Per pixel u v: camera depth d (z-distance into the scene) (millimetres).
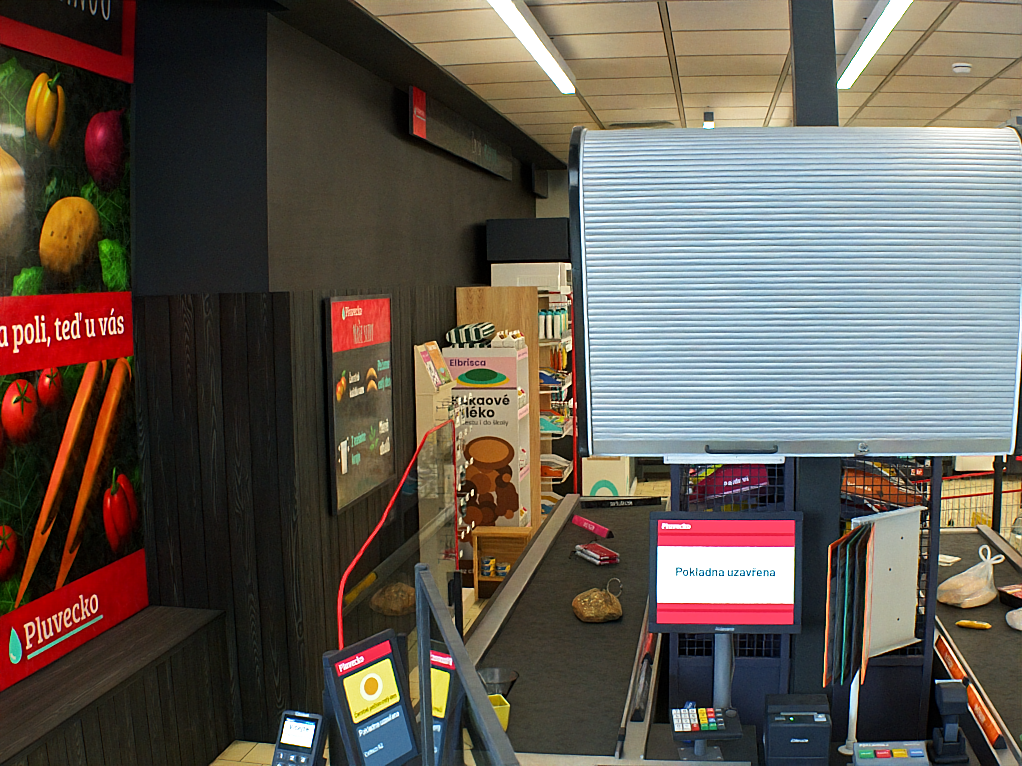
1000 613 3579
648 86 6573
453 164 7884
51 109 3912
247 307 4546
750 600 2597
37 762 3194
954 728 2508
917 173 2137
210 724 4484
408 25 4860
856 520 2526
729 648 2709
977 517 5222
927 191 2138
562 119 7945
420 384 6406
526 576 4243
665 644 3795
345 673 1902
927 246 2170
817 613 2673
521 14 4134
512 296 7401
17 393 3744
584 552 4566
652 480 11058
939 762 2489
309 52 4974
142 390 4653
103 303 4349
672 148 2233
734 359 2299
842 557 2378
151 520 4697
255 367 4561
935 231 2158
